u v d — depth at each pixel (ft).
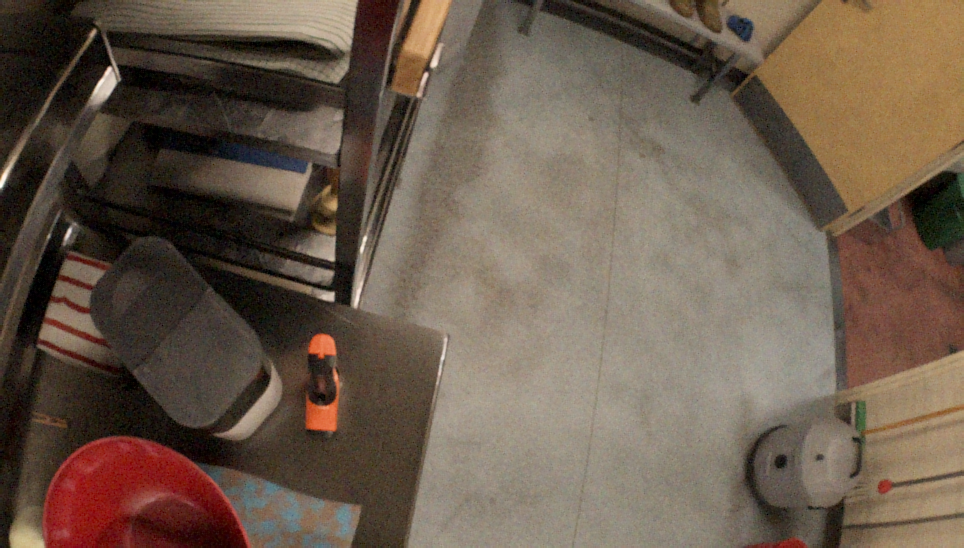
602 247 6.576
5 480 1.600
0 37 0.798
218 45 1.389
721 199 7.476
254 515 2.004
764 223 7.600
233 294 2.310
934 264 9.228
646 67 8.052
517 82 7.148
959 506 3.943
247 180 2.572
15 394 1.752
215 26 1.341
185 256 3.543
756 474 5.774
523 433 5.536
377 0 0.950
